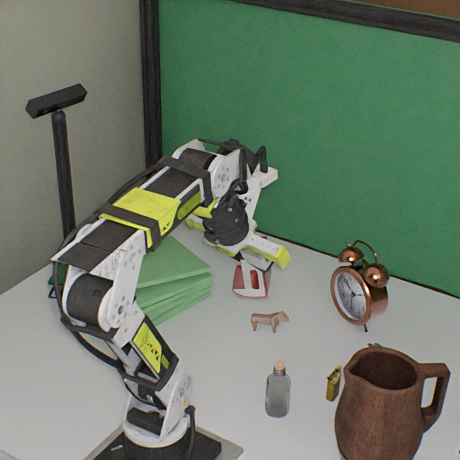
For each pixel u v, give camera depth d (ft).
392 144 5.106
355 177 5.363
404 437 3.774
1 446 4.096
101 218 3.162
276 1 5.012
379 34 4.838
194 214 3.704
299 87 5.313
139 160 6.856
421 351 4.814
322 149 5.413
